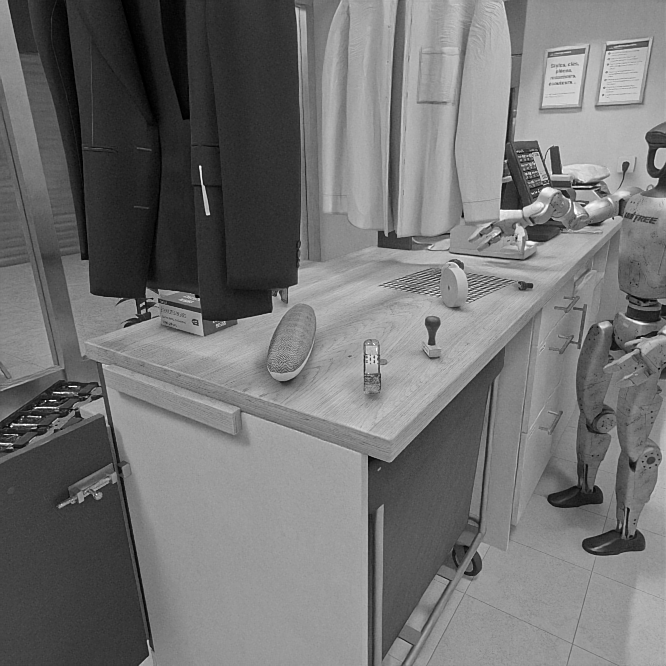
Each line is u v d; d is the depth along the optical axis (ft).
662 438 7.743
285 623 3.097
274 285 2.635
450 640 4.697
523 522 6.109
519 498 5.437
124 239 3.091
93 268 3.111
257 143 2.380
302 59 13.283
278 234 2.582
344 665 2.891
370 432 2.293
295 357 2.714
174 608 3.857
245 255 2.506
